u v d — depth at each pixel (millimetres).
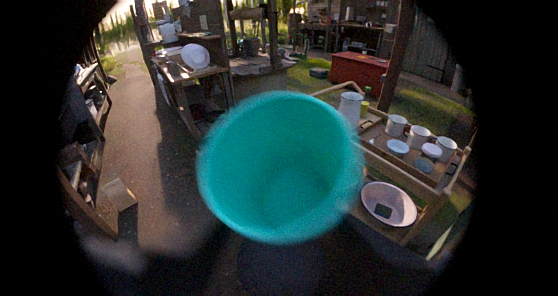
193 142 2196
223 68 1686
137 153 2093
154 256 54
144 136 2381
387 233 972
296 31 6683
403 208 1032
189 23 2088
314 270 901
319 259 937
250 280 882
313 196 167
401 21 1416
